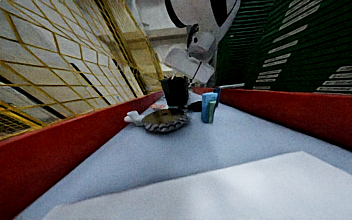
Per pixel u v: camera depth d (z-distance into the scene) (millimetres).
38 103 1174
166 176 91
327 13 262
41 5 2070
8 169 75
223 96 344
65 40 2408
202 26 205
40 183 89
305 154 86
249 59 837
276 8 369
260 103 194
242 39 727
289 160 82
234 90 271
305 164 77
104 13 354
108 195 71
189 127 188
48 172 96
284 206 54
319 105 113
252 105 217
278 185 65
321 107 112
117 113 219
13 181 76
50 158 99
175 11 191
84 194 83
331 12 253
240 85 978
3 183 72
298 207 53
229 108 282
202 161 103
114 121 204
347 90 255
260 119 187
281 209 53
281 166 78
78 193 84
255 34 713
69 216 61
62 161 108
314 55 299
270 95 170
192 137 152
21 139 85
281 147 110
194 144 134
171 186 72
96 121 161
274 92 162
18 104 2779
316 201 55
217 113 251
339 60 257
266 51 441
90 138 145
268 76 458
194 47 234
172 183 74
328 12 258
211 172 80
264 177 71
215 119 213
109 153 136
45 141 98
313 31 291
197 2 157
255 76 532
